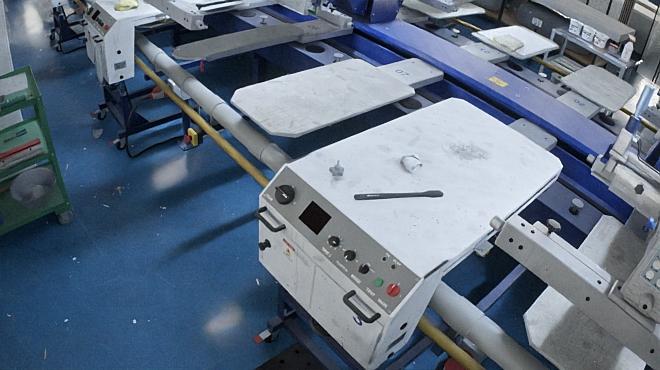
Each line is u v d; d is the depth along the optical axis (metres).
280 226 1.415
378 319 1.223
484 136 1.777
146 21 2.530
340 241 1.309
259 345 2.018
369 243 1.270
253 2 3.206
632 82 5.743
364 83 2.259
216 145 3.158
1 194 2.259
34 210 2.213
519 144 1.771
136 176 2.805
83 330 1.899
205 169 2.942
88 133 3.106
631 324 0.832
